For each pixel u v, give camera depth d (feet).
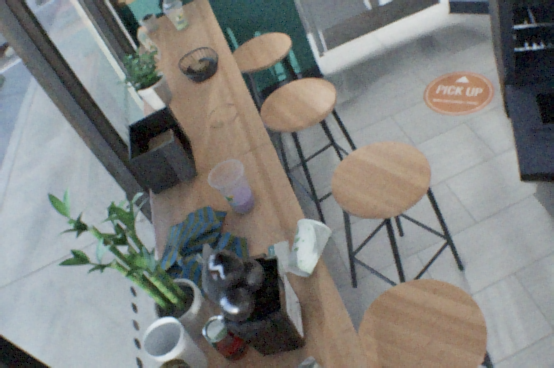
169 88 5.797
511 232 6.328
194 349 3.025
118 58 8.248
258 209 4.038
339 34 10.089
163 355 3.079
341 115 9.343
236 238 3.815
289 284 3.002
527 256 5.994
